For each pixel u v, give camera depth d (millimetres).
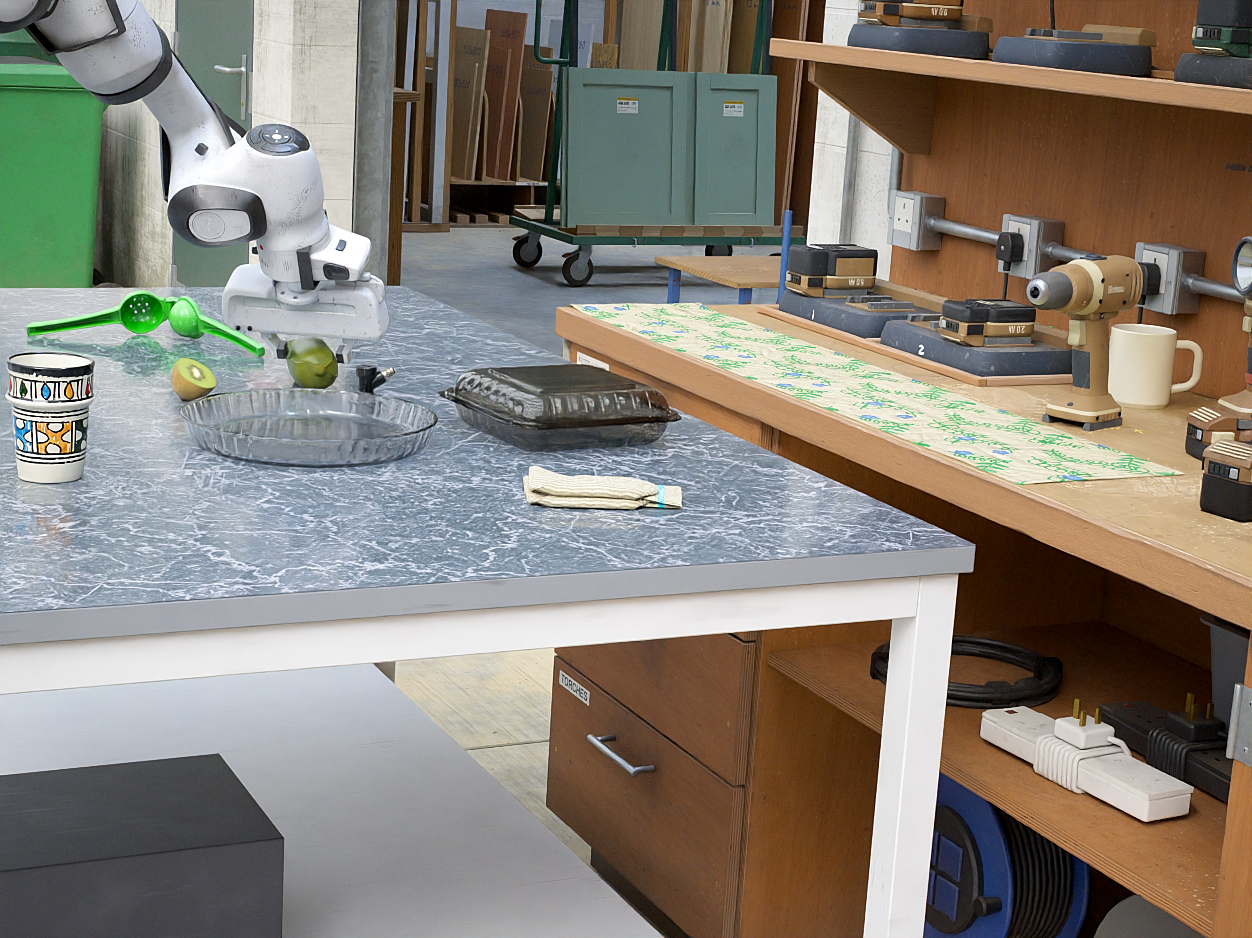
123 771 2648
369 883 2787
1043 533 2182
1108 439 2507
